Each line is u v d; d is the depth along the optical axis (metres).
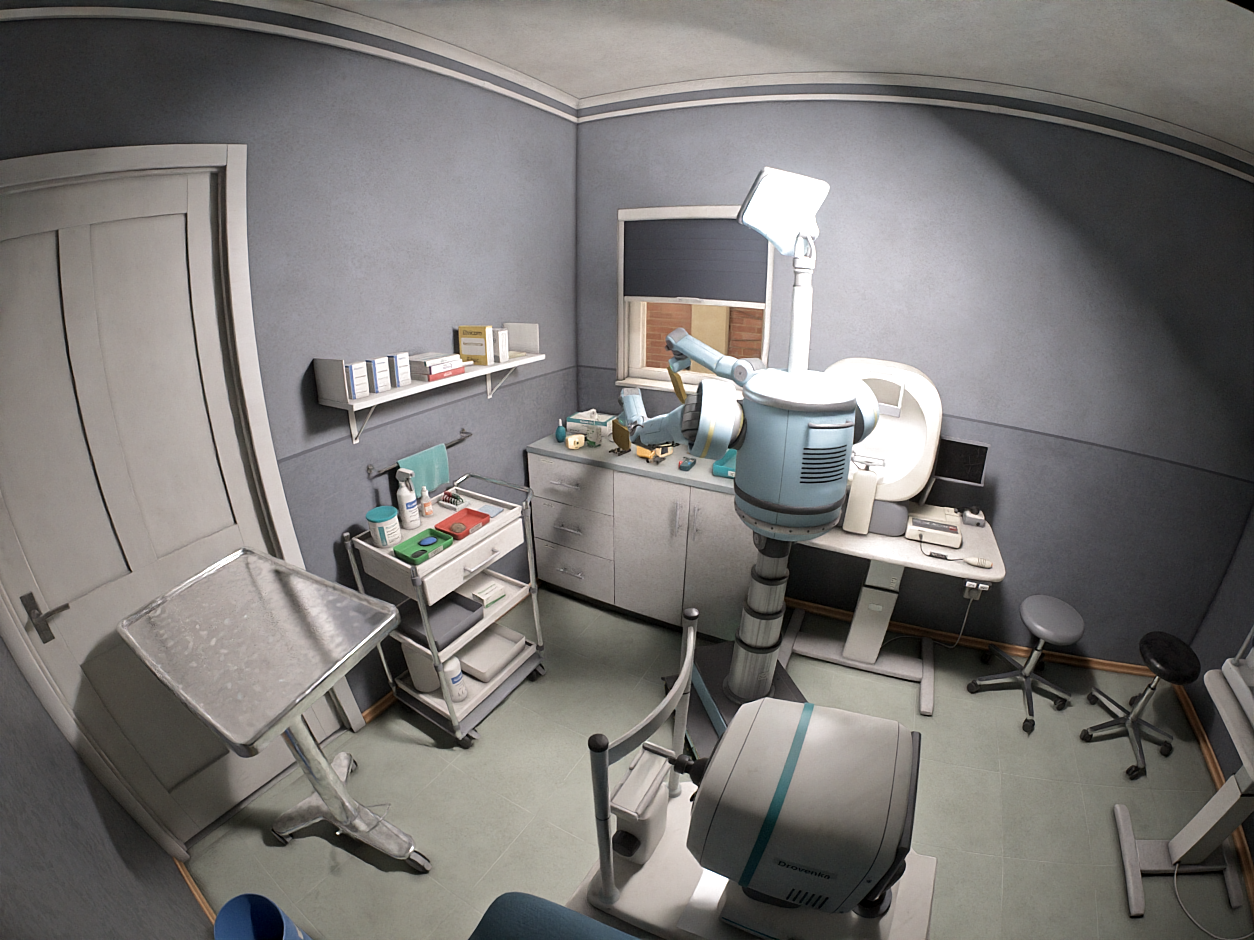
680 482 2.035
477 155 1.753
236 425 1.203
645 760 0.654
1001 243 1.575
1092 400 1.555
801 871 0.387
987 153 1.472
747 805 0.426
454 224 1.753
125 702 0.879
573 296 2.567
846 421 1.187
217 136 0.874
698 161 2.056
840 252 1.917
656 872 0.626
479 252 1.909
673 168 2.120
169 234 0.892
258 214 1.069
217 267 1.043
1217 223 0.998
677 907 0.566
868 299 1.926
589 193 2.354
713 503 1.999
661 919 0.548
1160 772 1.097
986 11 0.875
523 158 1.989
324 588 1.110
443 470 1.869
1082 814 1.095
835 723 0.507
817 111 1.739
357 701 1.672
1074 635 1.481
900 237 1.775
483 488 2.216
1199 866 0.621
